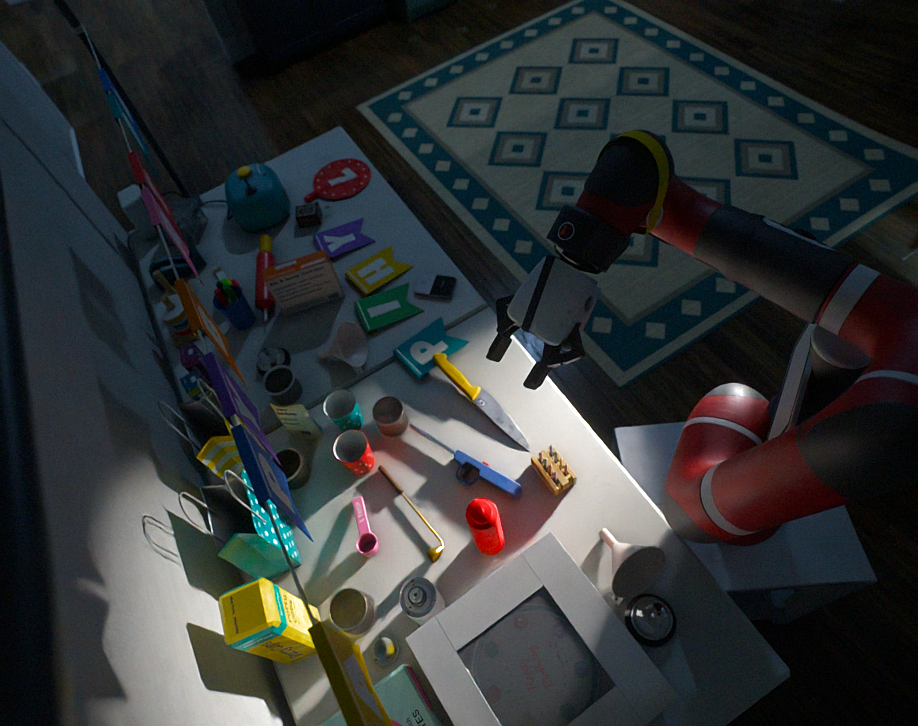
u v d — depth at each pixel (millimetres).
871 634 1555
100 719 597
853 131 2552
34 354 868
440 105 3125
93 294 1273
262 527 1039
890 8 2957
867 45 2848
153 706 686
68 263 1219
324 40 3631
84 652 623
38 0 4809
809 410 868
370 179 1749
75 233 1370
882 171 2403
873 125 2557
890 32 2864
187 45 4005
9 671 199
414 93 3224
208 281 1623
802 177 2454
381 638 1045
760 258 758
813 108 2672
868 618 1574
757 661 941
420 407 1298
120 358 1228
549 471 1127
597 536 1091
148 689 694
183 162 3233
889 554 1647
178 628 846
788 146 2564
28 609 213
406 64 3402
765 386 1980
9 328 301
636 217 754
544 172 2716
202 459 1106
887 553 1649
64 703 203
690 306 2196
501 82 3150
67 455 808
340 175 1773
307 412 1231
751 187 2467
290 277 1407
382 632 1059
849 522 1211
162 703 706
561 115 2919
